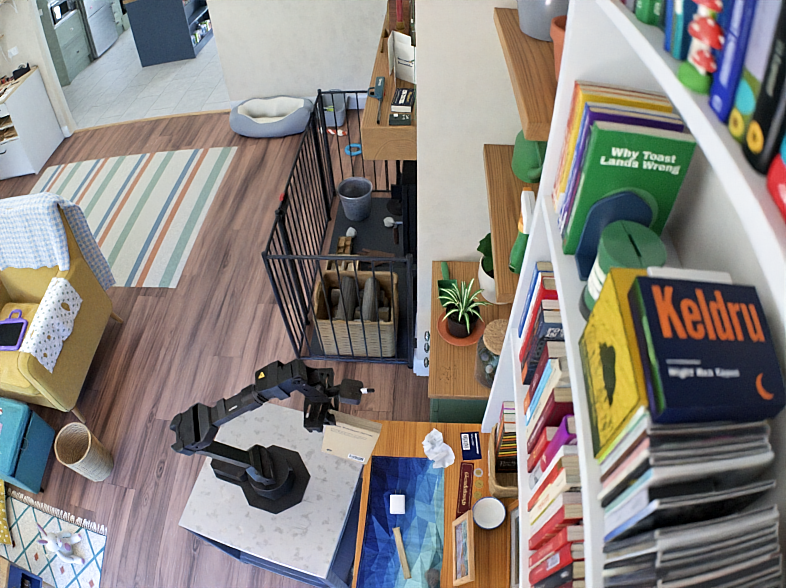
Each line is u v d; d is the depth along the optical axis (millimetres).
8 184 3743
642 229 524
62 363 2043
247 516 1372
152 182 3442
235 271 2850
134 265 2928
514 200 1225
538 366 796
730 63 221
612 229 525
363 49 3455
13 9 2841
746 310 395
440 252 1746
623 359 426
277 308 2672
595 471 477
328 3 3166
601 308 493
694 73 264
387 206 3089
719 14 245
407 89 1501
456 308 1512
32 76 3356
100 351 2545
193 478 2104
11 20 2929
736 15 196
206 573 1836
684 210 624
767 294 421
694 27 239
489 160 1328
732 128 238
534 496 742
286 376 1015
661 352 375
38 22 3097
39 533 1869
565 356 682
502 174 1289
